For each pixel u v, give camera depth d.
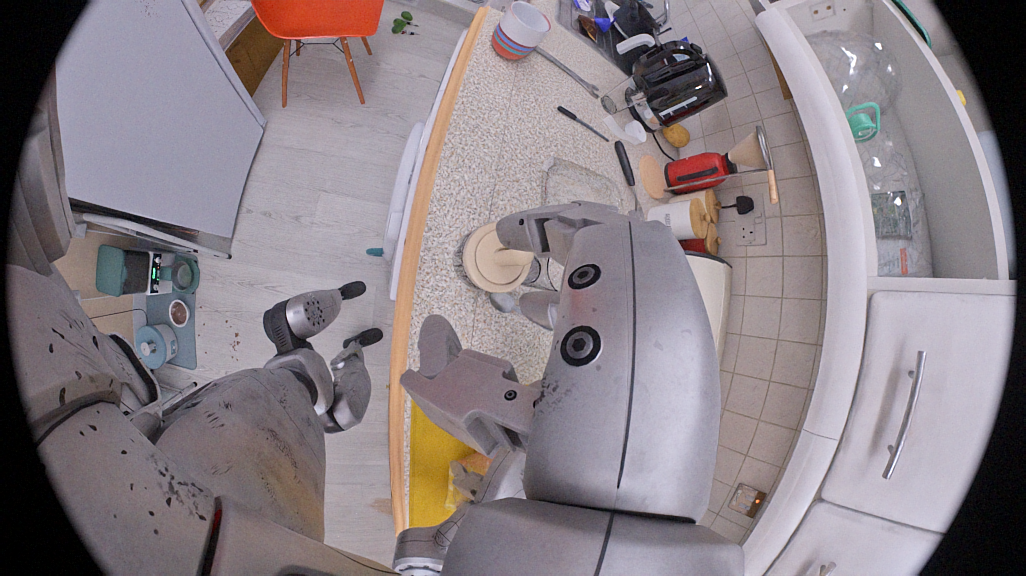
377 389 1.063
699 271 0.456
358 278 1.028
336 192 0.960
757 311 0.442
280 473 0.127
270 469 0.119
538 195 0.400
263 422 0.149
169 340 0.486
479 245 0.264
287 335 0.358
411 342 0.309
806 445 0.153
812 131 0.181
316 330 0.420
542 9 0.406
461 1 1.009
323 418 0.384
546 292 0.166
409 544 0.139
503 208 0.370
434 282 0.324
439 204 0.324
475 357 0.086
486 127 0.352
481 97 0.346
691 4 0.523
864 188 0.126
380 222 1.069
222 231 0.621
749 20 0.350
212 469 0.069
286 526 0.095
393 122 1.062
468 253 0.259
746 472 0.349
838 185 0.158
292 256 0.873
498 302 0.367
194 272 0.601
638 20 0.486
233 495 0.072
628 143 0.529
